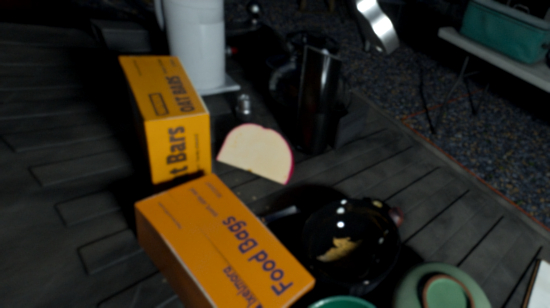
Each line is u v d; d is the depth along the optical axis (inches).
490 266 20.28
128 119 22.78
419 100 109.20
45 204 17.65
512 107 124.37
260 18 132.69
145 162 19.54
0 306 14.80
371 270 17.34
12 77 24.28
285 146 21.87
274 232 18.28
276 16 139.31
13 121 21.50
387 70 122.80
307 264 15.01
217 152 22.35
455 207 23.79
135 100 18.04
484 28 74.72
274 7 148.39
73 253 16.01
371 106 33.32
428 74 129.83
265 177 21.43
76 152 20.17
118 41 28.79
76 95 23.99
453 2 203.65
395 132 29.96
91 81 25.28
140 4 103.27
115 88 25.36
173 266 14.16
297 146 24.11
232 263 13.74
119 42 28.86
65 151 20.14
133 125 22.42
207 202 15.85
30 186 18.34
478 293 15.51
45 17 90.39
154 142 16.09
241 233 14.93
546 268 21.05
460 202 24.38
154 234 14.74
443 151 85.97
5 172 18.88
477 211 24.18
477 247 21.25
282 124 26.78
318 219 17.64
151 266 15.75
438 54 155.86
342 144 26.19
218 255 13.95
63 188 18.34
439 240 20.88
